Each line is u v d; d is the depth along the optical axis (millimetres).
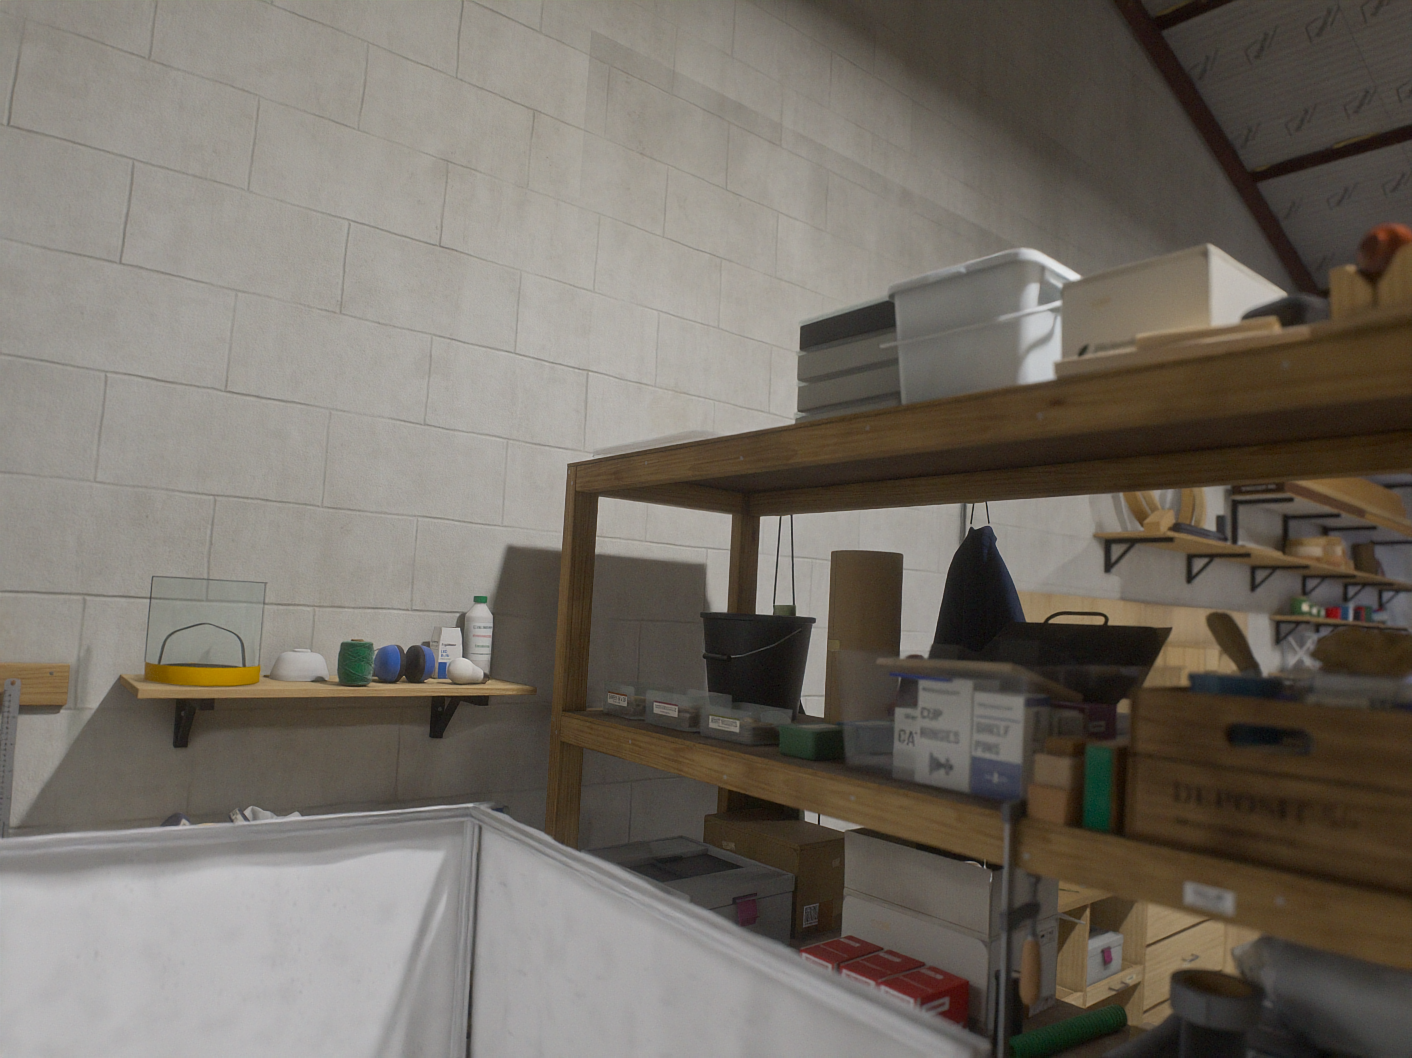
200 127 1923
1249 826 1007
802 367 1807
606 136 2584
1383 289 937
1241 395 1043
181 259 1897
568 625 2174
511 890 1532
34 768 1710
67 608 1754
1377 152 4985
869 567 1976
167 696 1619
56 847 1240
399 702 2170
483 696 2027
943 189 3572
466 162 2313
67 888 1271
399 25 2207
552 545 2442
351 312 2123
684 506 2406
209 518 1922
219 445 1938
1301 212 5575
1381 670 1097
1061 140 4159
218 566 1930
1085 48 4341
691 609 2729
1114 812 1139
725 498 2491
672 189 2727
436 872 1611
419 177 2234
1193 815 1056
